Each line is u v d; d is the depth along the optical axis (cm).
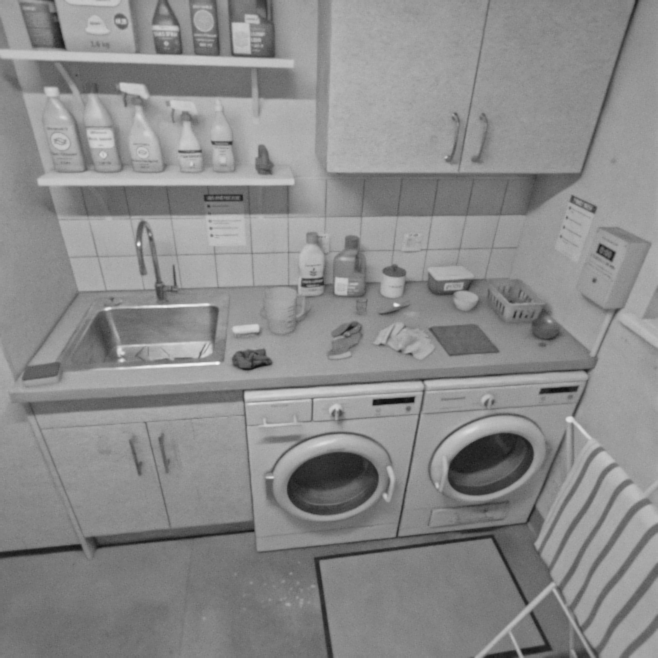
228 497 175.2
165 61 131.9
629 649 76.5
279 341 160.6
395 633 163.4
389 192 183.7
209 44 139.2
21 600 169.7
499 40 132.9
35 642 158.0
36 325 151.8
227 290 193.2
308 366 148.5
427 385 151.8
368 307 184.3
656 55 130.1
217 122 150.6
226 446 161.0
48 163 161.5
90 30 130.5
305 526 182.3
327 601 172.1
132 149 151.2
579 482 86.3
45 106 142.3
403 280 189.5
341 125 139.2
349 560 186.3
